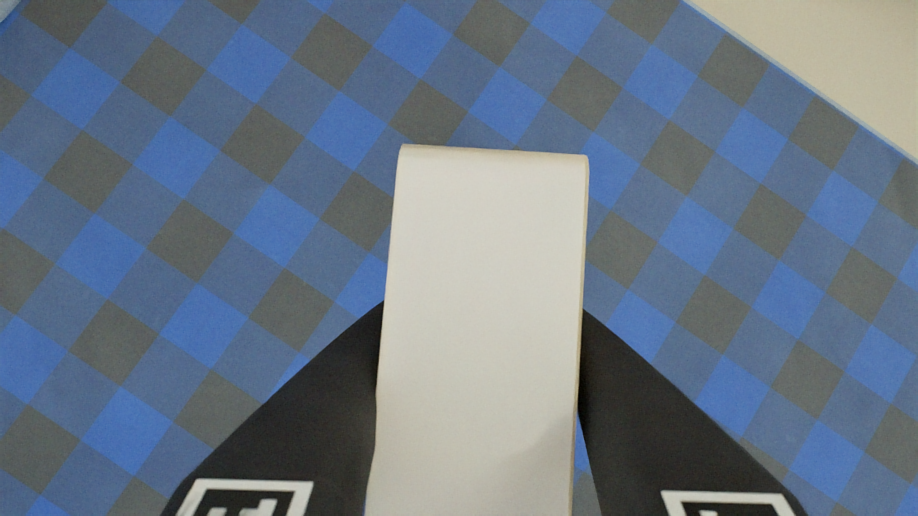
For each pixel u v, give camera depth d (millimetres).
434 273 153
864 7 483
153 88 429
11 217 413
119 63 429
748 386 444
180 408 410
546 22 458
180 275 418
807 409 446
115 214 419
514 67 453
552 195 154
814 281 456
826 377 450
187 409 410
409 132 441
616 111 456
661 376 151
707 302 448
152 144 425
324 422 130
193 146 428
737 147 461
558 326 150
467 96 448
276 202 429
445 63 449
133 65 429
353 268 429
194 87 432
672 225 451
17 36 425
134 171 423
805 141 467
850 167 468
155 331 414
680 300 446
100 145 422
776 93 468
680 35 466
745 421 442
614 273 444
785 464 441
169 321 415
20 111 420
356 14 447
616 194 450
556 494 145
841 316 456
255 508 106
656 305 444
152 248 419
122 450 405
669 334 443
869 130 472
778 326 451
